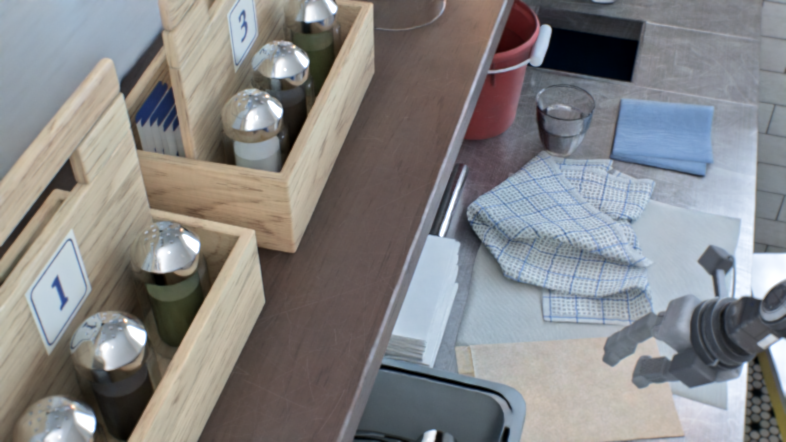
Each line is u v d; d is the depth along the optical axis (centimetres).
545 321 129.3
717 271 99.8
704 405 119.8
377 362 60.7
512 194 143.0
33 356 48.5
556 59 205.1
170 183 63.5
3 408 46.7
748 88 164.0
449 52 80.8
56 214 49.4
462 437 114.2
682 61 169.4
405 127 74.1
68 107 48.1
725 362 94.4
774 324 87.5
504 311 130.6
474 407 111.5
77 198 50.2
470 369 123.6
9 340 46.2
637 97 162.5
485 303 131.6
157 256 53.1
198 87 60.9
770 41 199.9
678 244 138.8
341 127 71.6
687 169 149.2
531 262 135.1
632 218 139.5
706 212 143.4
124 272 56.4
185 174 62.6
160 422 49.5
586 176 146.8
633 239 137.2
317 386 57.6
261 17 69.8
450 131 73.8
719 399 120.3
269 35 72.0
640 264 133.7
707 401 120.1
